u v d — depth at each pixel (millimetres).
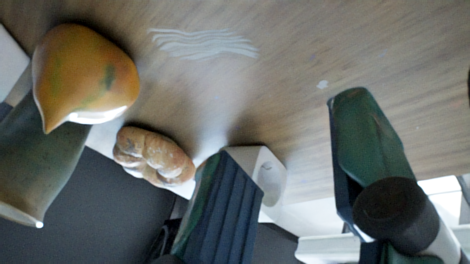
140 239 2690
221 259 115
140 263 2481
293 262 3353
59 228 2434
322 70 245
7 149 334
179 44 265
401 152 101
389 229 73
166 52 277
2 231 2268
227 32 242
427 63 215
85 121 290
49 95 262
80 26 269
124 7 251
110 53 268
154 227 2765
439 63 213
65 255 2415
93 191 2599
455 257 79
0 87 311
